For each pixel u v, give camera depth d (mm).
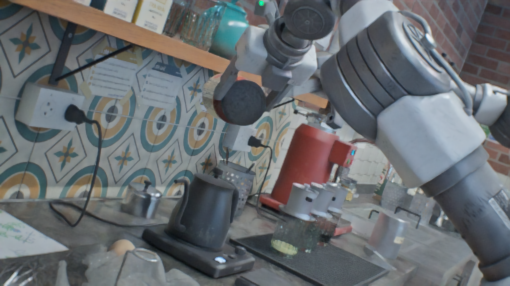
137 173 1612
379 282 1700
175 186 1795
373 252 1975
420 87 585
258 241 1616
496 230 586
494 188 593
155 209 1506
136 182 1542
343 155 2081
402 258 2132
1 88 1151
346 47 624
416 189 3369
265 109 1035
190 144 1785
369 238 2273
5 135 1197
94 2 1085
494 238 587
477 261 3098
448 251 2625
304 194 1529
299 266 1538
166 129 1656
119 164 1534
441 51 4033
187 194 1257
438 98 592
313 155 2087
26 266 993
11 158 1230
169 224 1329
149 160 1638
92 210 1405
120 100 1451
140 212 1482
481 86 1205
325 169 2109
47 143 1300
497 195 591
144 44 1096
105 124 1437
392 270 1899
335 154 2092
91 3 1088
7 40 1126
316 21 834
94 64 1213
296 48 890
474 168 588
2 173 1224
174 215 1320
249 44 900
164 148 1679
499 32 4686
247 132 1976
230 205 1339
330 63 627
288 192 2106
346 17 683
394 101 595
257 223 1864
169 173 1743
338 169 2109
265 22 1926
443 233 3095
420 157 591
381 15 609
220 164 1854
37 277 968
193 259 1258
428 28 618
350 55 609
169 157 1715
